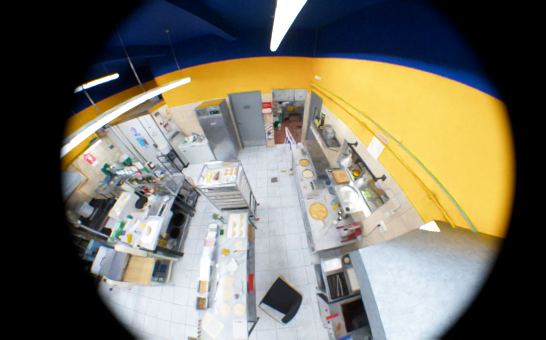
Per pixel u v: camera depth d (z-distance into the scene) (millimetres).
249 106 3571
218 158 3876
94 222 1451
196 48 2059
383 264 469
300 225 2671
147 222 1640
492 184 308
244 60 2512
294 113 6560
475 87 320
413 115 788
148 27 795
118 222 1515
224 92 3013
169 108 2940
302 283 1880
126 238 1358
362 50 1144
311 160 2664
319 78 2481
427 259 369
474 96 340
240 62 2530
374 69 1070
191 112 3212
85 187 1575
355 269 603
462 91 397
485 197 342
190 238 2318
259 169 3862
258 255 2216
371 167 1397
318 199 2144
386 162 1162
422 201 776
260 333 1289
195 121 3453
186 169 3817
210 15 930
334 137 2272
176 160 3500
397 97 900
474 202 402
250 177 3628
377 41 900
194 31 1520
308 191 2263
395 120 978
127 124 2261
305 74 2954
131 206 1722
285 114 6483
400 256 451
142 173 1618
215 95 3021
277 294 1443
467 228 423
